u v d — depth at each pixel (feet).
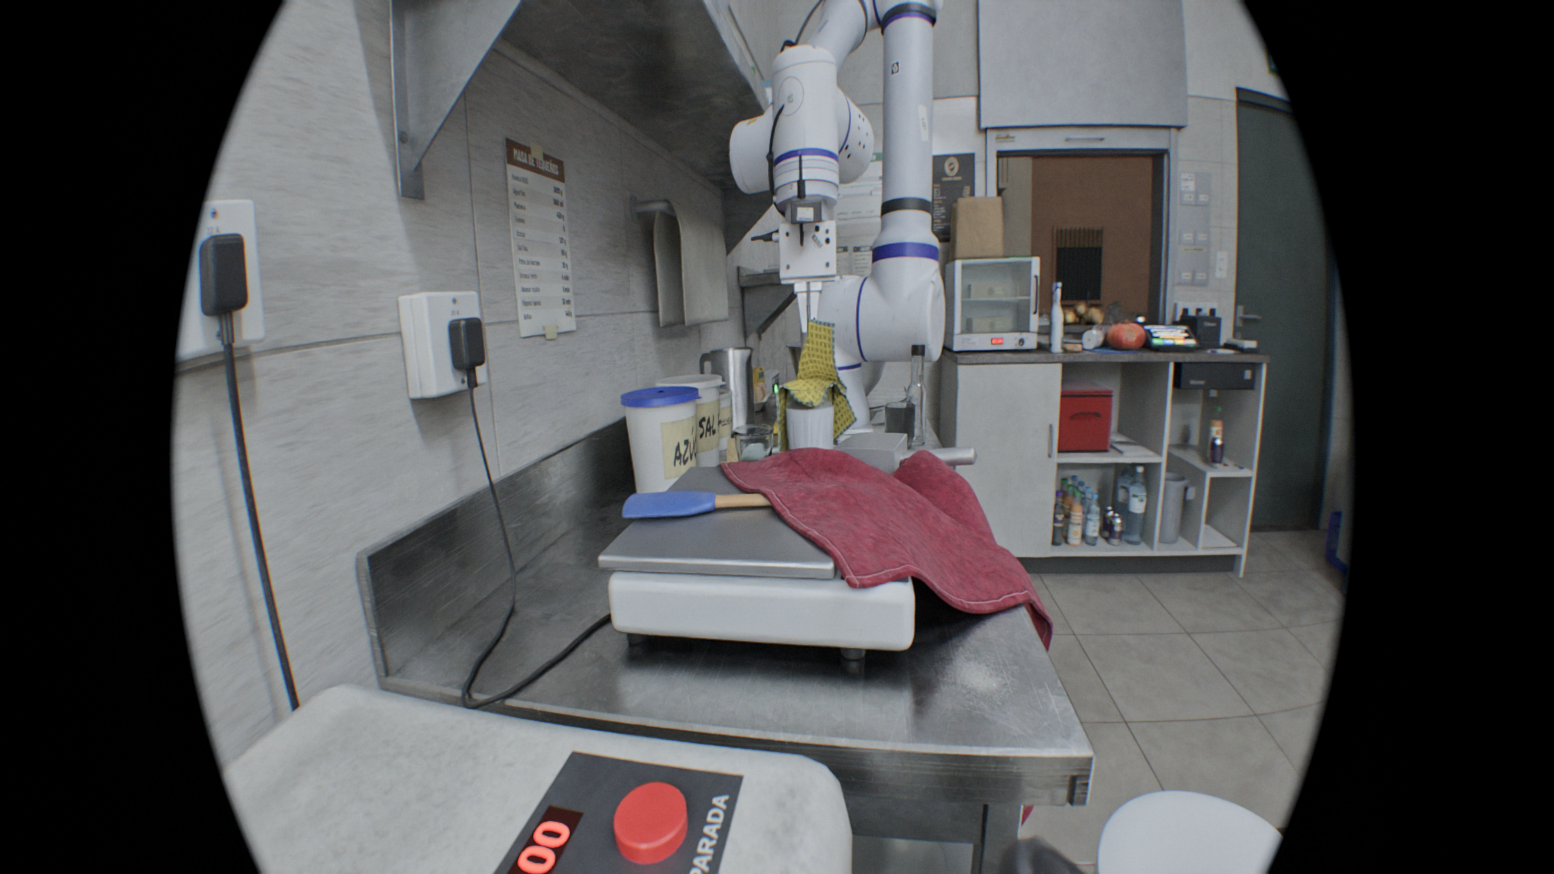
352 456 1.510
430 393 1.708
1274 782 4.308
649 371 3.822
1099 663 6.536
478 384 1.918
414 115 1.653
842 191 9.879
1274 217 8.546
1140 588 8.078
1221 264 8.694
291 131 1.248
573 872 0.702
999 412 8.281
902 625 1.465
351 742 0.925
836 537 1.603
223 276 0.935
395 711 1.015
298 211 1.299
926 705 1.363
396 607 1.603
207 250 0.891
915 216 3.780
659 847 0.718
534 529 2.367
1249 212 8.662
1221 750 4.903
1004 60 8.704
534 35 2.169
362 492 1.546
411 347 1.692
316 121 1.329
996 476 8.466
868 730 1.298
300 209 1.305
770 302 6.760
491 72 2.101
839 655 1.587
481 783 0.850
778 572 1.509
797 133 2.399
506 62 2.195
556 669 1.596
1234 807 1.996
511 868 0.702
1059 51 8.487
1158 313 9.167
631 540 1.711
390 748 0.917
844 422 2.765
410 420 1.743
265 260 1.206
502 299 2.232
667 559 1.576
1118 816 2.121
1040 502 8.397
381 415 1.620
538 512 2.399
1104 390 8.202
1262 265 8.769
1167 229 8.809
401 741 0.936
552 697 1.474
